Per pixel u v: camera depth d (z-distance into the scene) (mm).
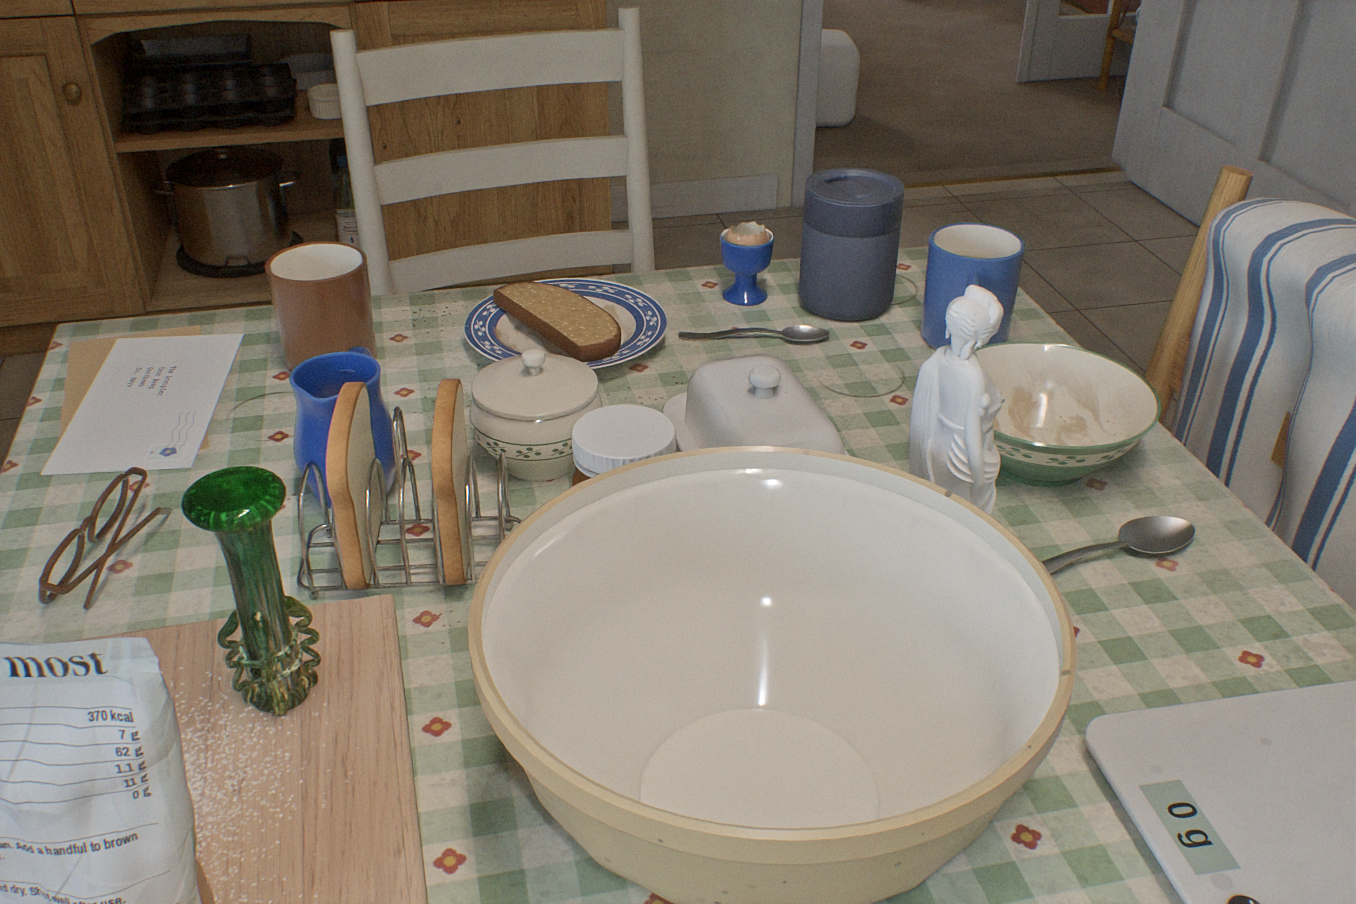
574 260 1725
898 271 1292
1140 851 682
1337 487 1010
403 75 1554
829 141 3881
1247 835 668
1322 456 1011
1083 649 816
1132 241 3264
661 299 1235
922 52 4694
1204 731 731
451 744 744
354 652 783
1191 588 869
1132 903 655
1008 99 4235
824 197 1137
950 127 3995
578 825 570
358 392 837
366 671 769
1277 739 726
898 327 1189
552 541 700
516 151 1640
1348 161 2807
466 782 720
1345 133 2806
